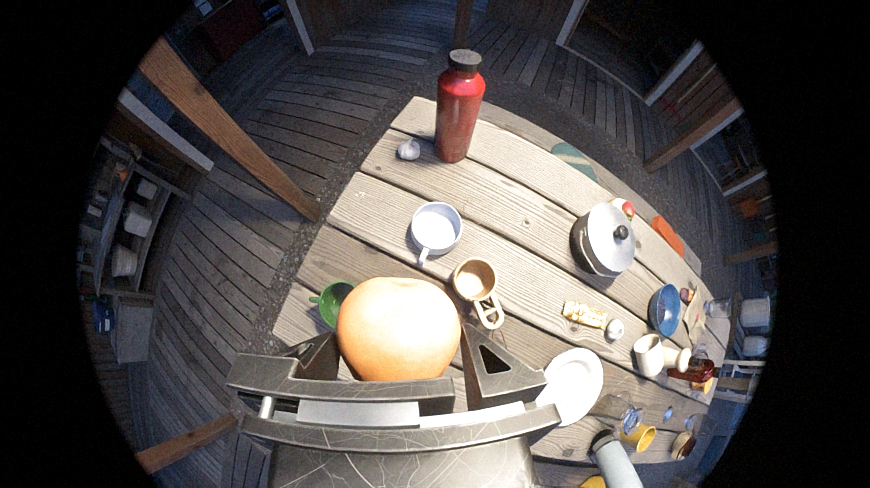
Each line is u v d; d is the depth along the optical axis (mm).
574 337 469
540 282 489
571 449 416
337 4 1308
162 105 1672
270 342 1156
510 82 1502
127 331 793
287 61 1576
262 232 1261
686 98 1068
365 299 107
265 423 52
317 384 68
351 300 112
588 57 1692
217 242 1248
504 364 103
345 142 1367
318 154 1352
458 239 471
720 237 1348
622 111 1528
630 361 455
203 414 1019
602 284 490
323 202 1298
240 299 1189
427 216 504
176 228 1264
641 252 506
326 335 115
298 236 1262
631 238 417
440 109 376
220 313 1168
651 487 868
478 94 325
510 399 94
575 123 1446
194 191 1320
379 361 97
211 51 1440
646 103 1601
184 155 1025
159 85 171
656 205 1355
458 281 480
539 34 1685
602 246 410
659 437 399
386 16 1718
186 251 1233
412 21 1684
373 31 1644
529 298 483
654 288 489
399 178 524
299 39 1353
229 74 1612
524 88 1495
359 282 484
